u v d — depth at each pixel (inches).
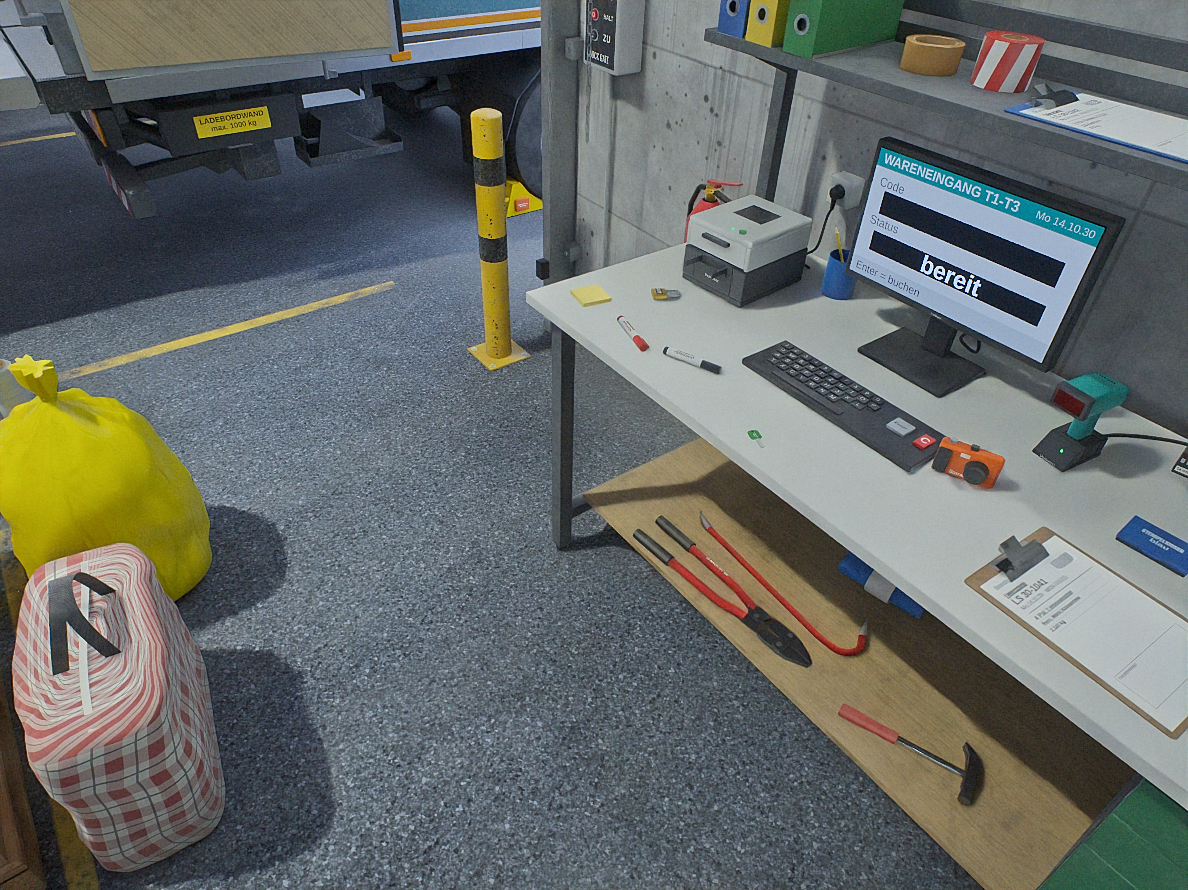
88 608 65.26
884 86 56.47
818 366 66.06
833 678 75.82
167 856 66.94
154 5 108.73
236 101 128.29
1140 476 57.43
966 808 66.30
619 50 98.43
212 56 115.40
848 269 70.91
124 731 57.63
